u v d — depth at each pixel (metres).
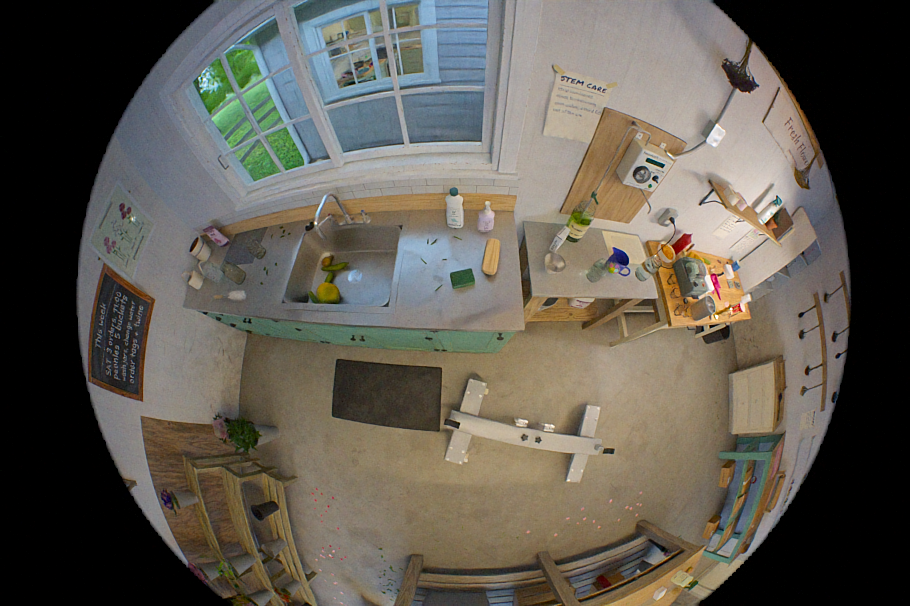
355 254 1.277
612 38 0.298
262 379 1.631
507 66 0.488
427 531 1.205
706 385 1.532
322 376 1.679
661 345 1.741
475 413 1.464
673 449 1.333
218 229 1.070
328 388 1.644
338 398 1.608
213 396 1.191
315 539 1.044
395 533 1.181
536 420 1.565
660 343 1.749
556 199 1.054
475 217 1.117
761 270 0.901
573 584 0.746
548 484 1.357
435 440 1.519
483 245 1.054
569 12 0.260
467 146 0.888
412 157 0.914
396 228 1.113
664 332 1.788
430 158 0.907
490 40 0.443
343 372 1.689
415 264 1.019
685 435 1.366
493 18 0.361
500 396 1.643
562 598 0.464
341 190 0.992
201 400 1.029
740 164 0.466
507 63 0.478
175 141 0.330
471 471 1.425
